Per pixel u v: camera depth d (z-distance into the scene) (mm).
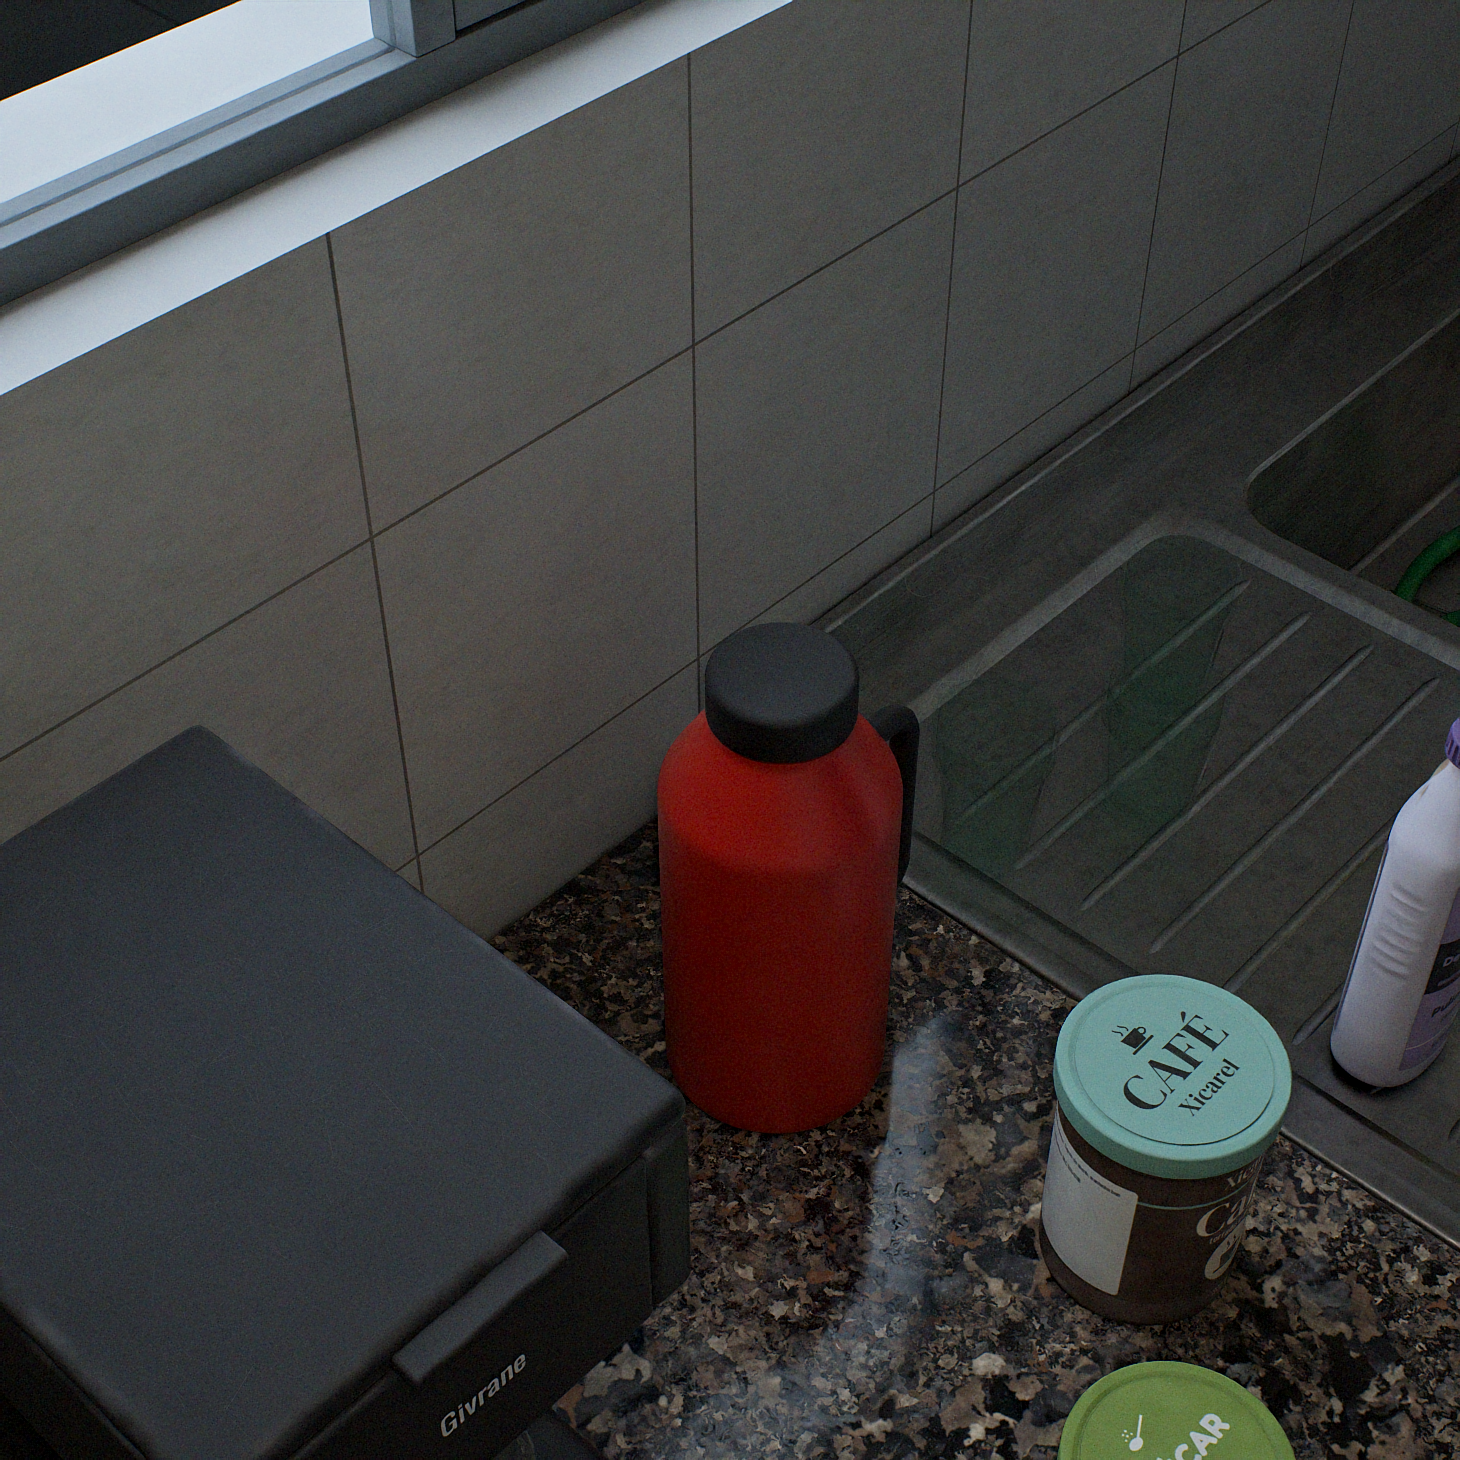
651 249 1010
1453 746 995
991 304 1257
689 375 1077
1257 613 1392
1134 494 1468
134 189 841
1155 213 1350
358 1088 701
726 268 1058
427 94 928
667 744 1226
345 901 758
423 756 1066
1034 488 1374
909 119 1111
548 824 1175
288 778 999
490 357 964
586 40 972
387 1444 661
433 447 964
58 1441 707
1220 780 1282
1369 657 1362
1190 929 1204
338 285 877
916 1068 1119
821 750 944
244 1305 645
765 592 1225
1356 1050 1113
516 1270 658
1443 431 1702
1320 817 1264
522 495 1026
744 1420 980
